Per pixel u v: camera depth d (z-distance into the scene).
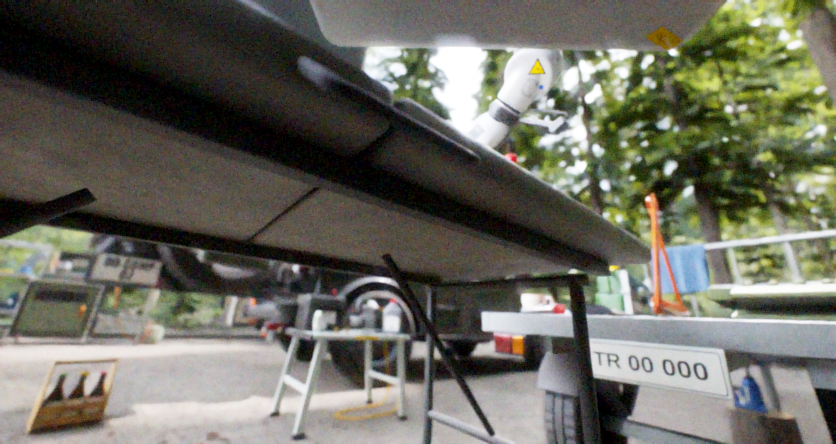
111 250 1.814
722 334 0.618
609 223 0.453
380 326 2.804
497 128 0.569
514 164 0.311
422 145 0.234
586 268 0.513
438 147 0.206
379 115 0.177
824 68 4.750
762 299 0.661
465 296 3.731
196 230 0.526
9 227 0.279
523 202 0.323
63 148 0.266
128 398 1.919
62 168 0.308
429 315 0.831
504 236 0.375
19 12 0.141
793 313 0.624
